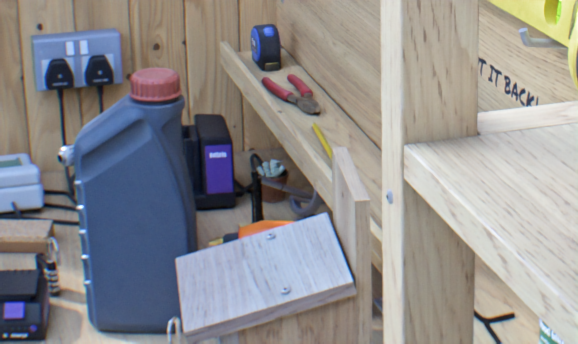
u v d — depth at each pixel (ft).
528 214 2.142
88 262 5.681
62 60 7.375
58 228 6.864
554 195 2.219
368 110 6.327
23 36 7.433
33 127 7.574
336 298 4.489
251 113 8.049
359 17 6.337
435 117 2.466
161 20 7.713
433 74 2.444
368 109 6.326
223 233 6.886
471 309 2.593
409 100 2.439
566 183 2.271
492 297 4.746
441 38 2.433
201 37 7.824
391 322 2.607
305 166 5.999
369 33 6.210
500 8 4.748
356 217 4.480
